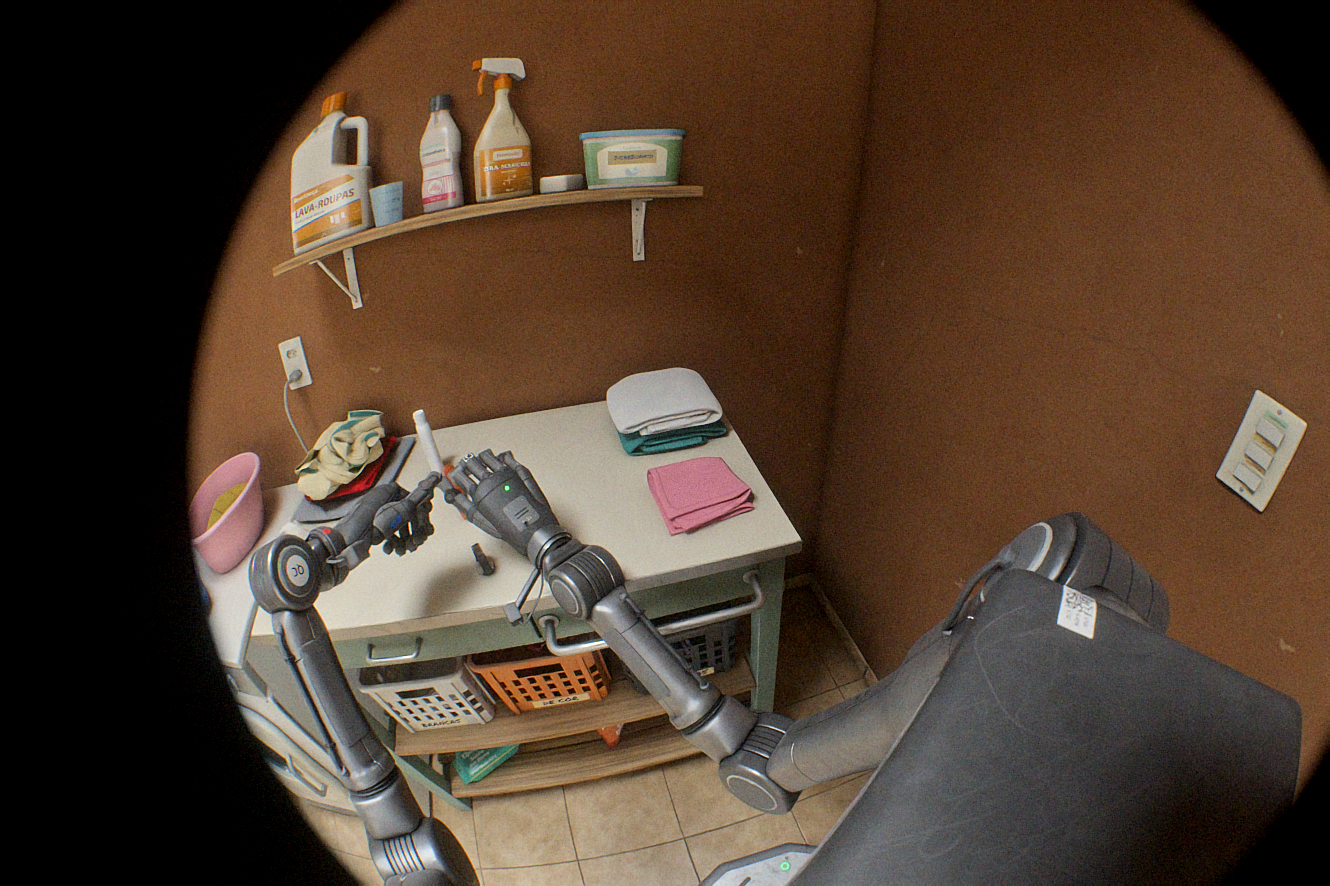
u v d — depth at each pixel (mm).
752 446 1310
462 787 839
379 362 765
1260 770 86
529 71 605
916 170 816
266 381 615
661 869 874
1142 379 505
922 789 107
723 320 1074
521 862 799
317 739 496
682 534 700
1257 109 227
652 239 905
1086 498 621
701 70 736
